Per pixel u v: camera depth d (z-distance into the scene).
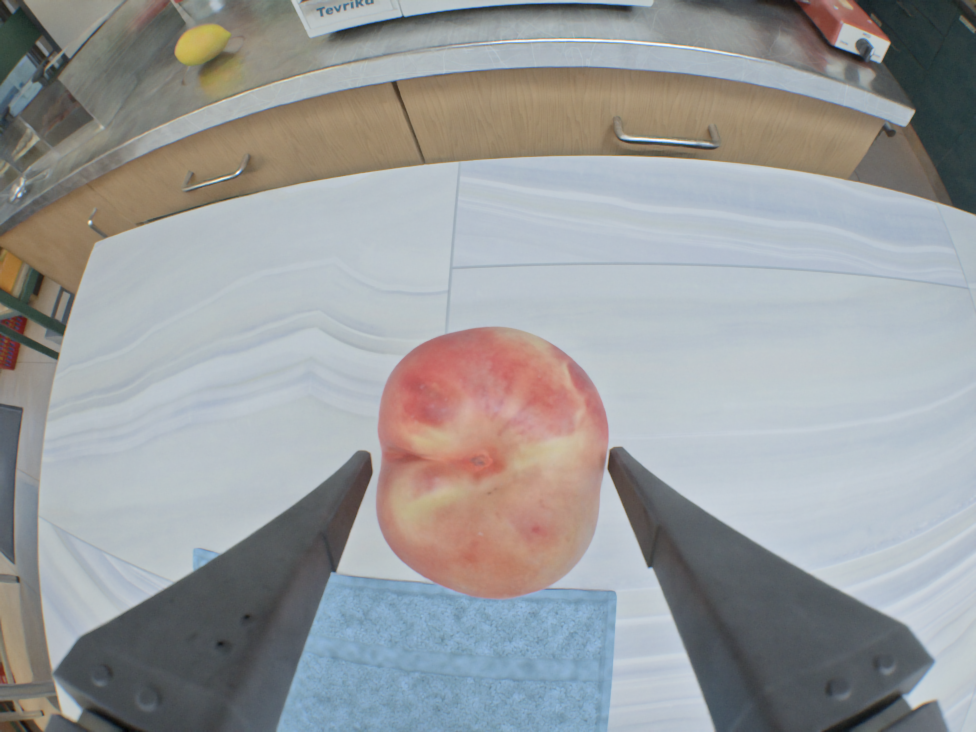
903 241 0.327
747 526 0.280
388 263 0.386
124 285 0.444
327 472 0.335
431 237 0.389
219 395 0.370
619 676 0.259
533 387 0.130
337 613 0.295
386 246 0.392
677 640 0.262
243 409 0.362
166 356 0.395
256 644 0.060
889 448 0.274
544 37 0.315
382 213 0.406
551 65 0.341
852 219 0.342
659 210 0.369
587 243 0.367
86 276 0.471
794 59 0.285
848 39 0.263
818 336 0.314
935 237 0.322
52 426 0.400
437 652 0.278
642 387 0.324
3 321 1.446
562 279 0.359
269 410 0.358
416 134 0.468
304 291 0.390
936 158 1.054
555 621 0.277
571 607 0.278
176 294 0.419
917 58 0.931
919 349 0.292
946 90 0.832
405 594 0.295
